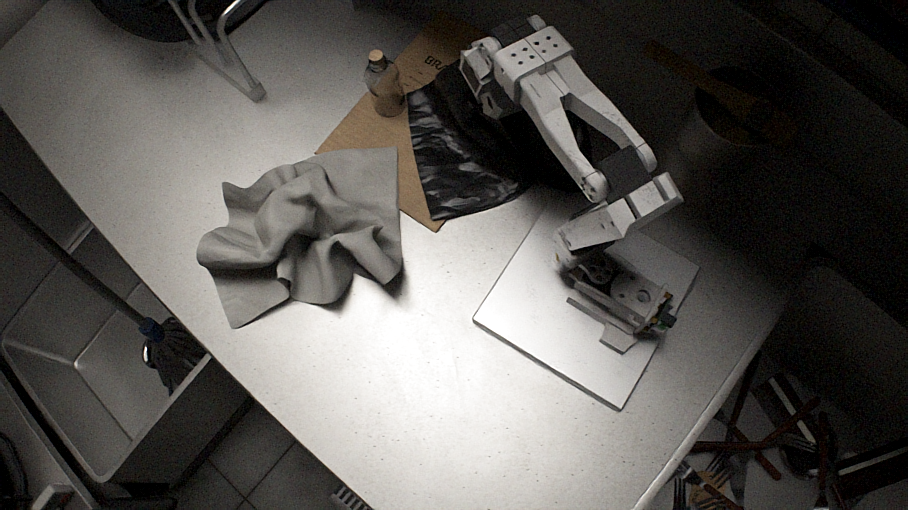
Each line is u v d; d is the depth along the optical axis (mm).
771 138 616
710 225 689
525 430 628
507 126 659
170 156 744
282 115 755
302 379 652
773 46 623
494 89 532
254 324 673
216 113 761
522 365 649
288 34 794
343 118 744
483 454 622
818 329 786
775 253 676
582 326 643
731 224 689
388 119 741
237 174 732
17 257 1126
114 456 1235
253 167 734
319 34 792
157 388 1433
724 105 637
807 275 701
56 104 783
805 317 788
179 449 1283
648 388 636
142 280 696
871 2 492
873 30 491
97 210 726
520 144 660
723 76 674
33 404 1377
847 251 673
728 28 650
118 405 1421
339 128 740
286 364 658
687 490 885
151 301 1503
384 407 641
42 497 954
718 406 628
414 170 718
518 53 448
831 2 502
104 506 1097
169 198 726
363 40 785
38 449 1050
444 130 729
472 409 637
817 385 905
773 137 616
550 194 708
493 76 496
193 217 717
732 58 683
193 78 780
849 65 590
